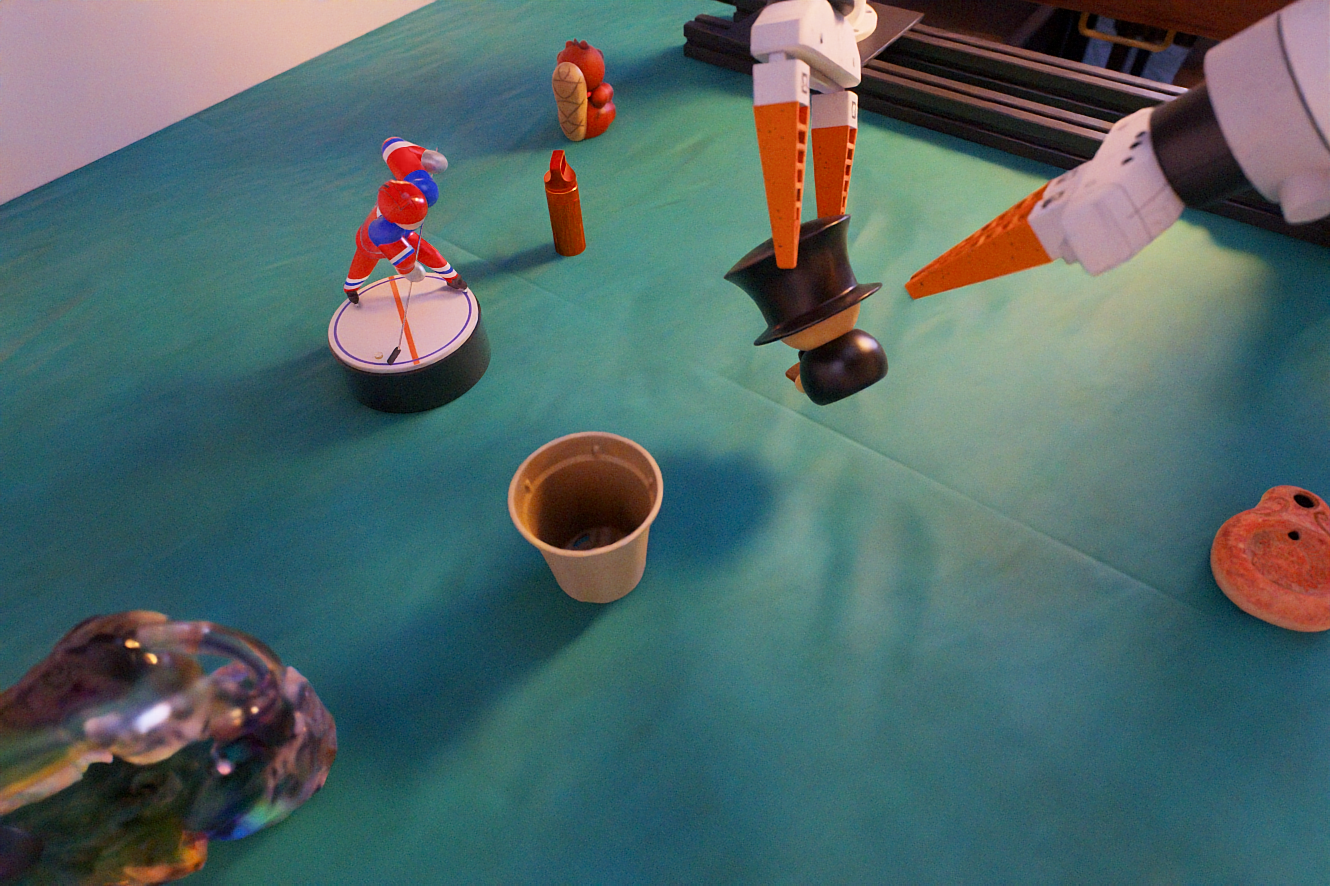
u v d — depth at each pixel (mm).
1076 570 551
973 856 441
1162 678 500
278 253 826
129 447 663
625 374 692
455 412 672
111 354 737
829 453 626
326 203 881
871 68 946
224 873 452
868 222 816
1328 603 496
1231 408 638
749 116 961
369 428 664
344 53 1119
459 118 988
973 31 1726
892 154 894
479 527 596
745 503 599
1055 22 1938
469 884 443
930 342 700
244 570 581
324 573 576
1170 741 476
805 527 583
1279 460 603
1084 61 2636
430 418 669
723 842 451
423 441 653
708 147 920
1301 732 476
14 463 657
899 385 669
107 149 966
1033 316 716
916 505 591
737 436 642
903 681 506
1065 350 687
